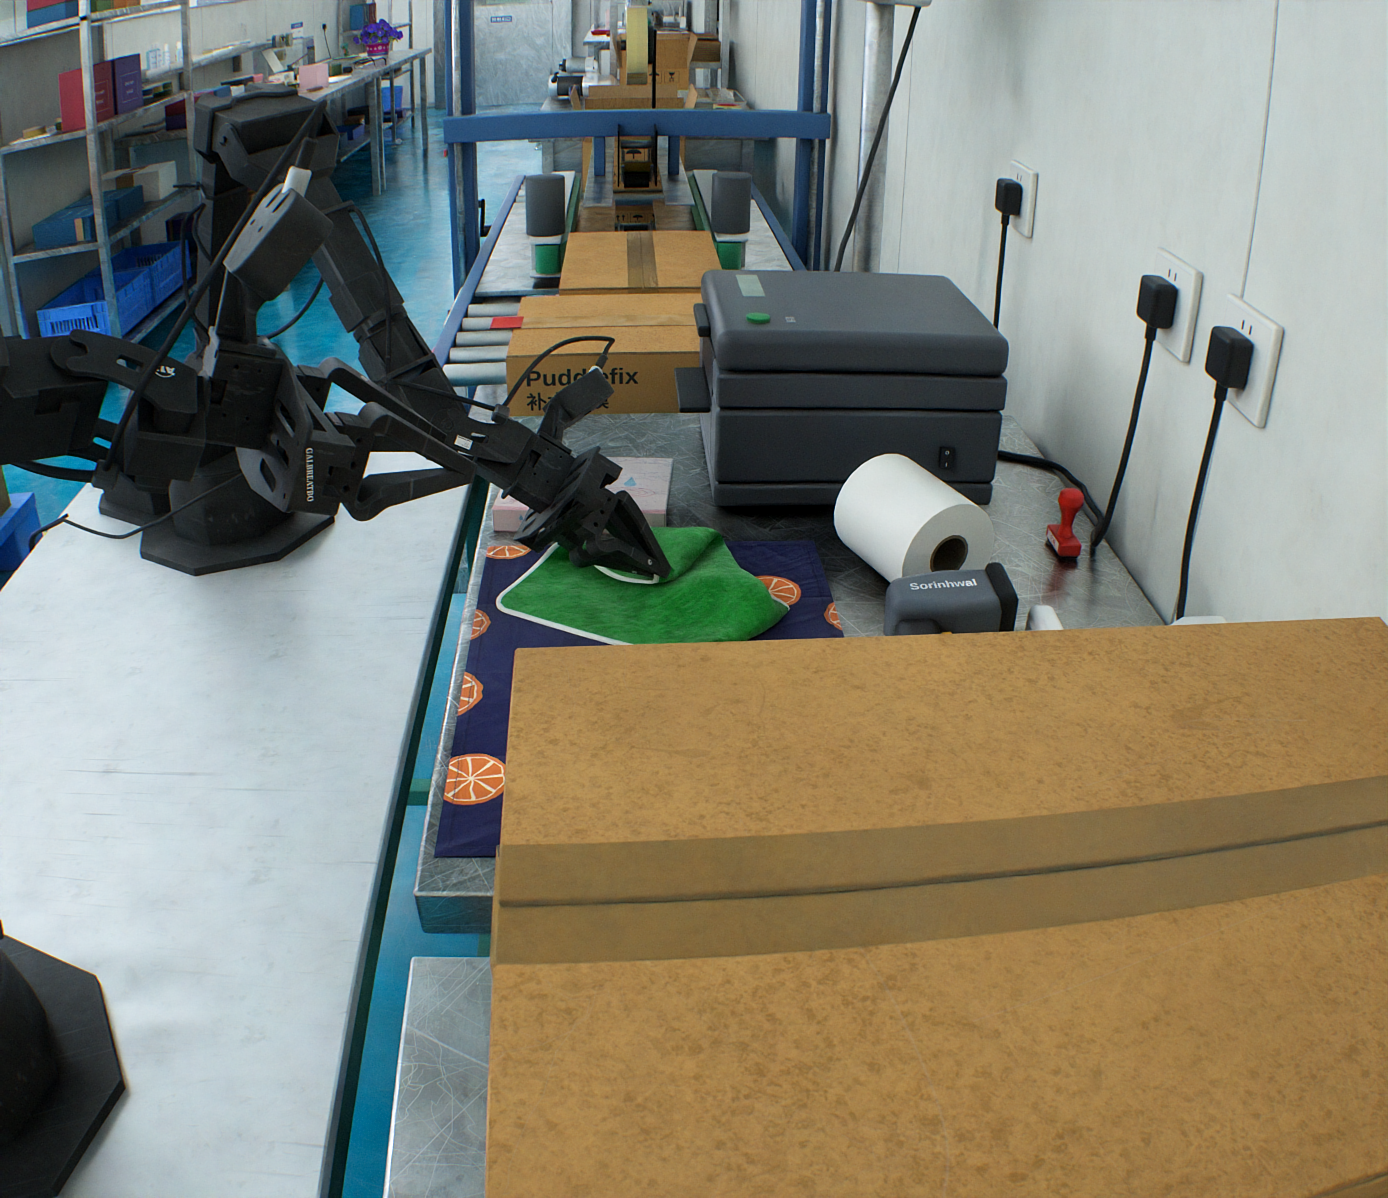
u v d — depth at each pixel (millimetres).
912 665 425
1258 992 287
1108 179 1035
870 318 1045
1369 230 620
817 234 2555
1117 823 351
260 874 680
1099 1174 241
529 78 9622
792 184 3080
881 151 1368
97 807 720
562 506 847
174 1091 531
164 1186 478
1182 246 897
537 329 1458
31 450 442
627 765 374
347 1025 588
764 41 3521
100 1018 556
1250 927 309
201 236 887
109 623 921
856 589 977
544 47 9469
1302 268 711
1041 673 422
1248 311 783
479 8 9196
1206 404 884
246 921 645
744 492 1079
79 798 726
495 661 873
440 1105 536
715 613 912
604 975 298
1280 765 374
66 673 854
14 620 920
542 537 927
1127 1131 251
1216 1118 252
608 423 1269
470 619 924
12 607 939
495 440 853
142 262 4101
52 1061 518
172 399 456
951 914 319
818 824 351
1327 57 626
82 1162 480
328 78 4915
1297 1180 231
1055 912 318
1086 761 378
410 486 541
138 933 626
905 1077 270
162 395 454
